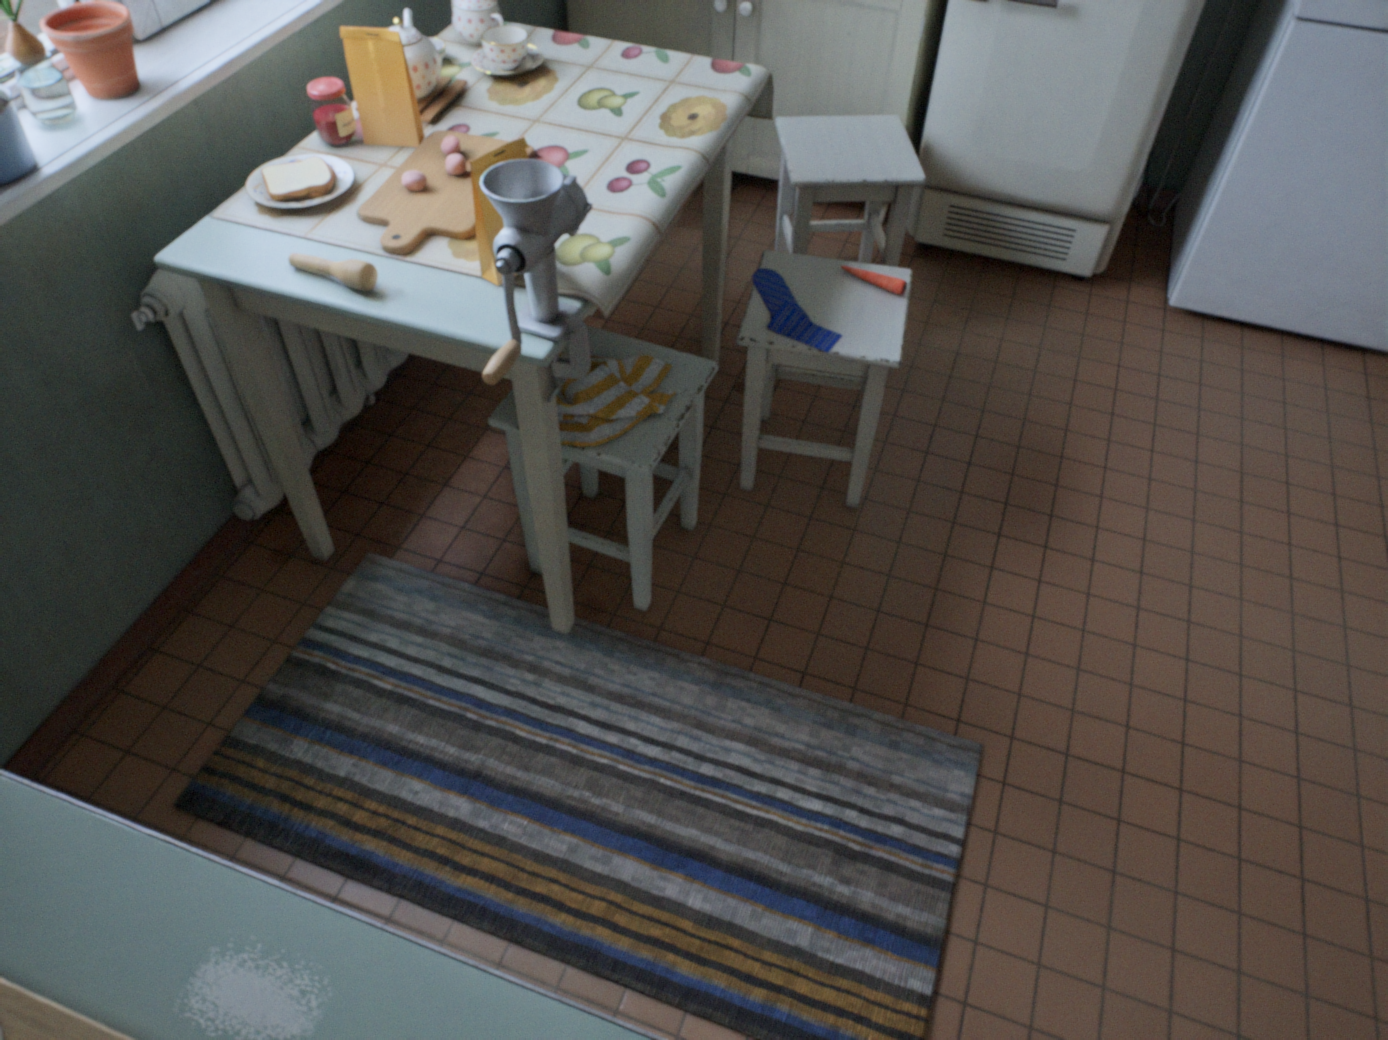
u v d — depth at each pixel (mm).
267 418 1870
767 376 2306
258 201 1684
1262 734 1925
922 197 2848
